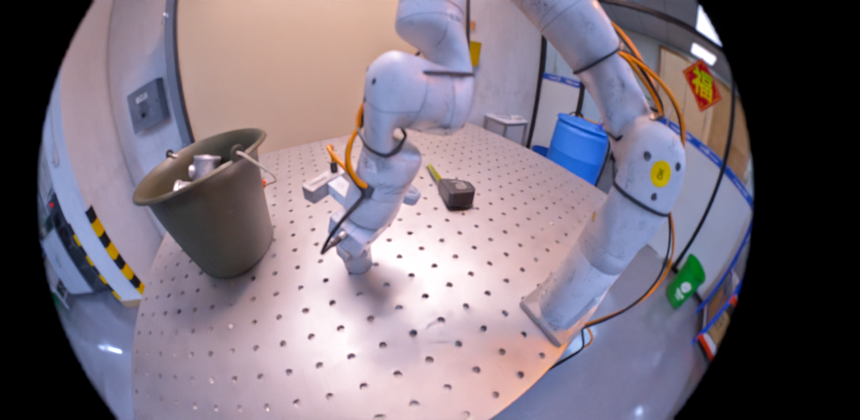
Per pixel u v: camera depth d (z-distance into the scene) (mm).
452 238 468
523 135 1946
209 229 280
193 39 494
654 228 121
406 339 286
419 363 252
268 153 919
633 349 539
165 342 188
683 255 706
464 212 543
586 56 141
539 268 378
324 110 955
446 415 181
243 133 431
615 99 152
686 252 670
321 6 688
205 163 373
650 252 1121
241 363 218
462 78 175
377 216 268
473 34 1558
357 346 275
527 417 512
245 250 359
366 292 359
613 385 430
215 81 651
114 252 537
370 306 336
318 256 427
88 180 341
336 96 945
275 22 646
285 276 379
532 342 253
